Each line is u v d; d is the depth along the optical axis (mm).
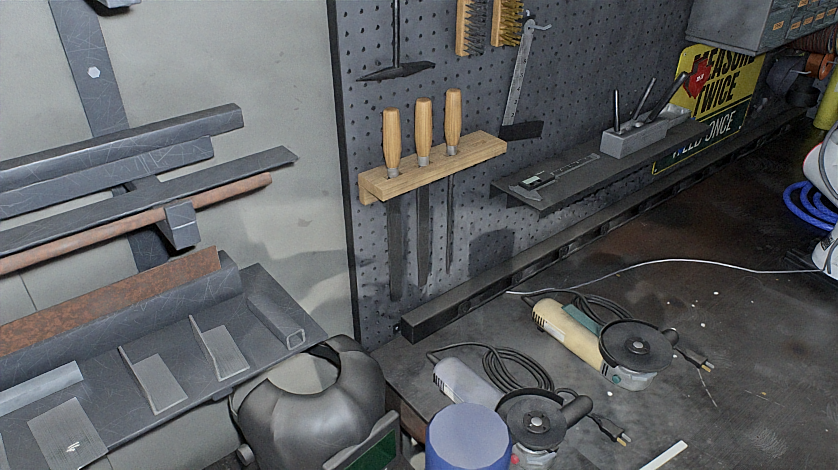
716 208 1564
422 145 916
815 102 1817
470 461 577
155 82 693
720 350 1141
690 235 1461
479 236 1196
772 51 1685
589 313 1217
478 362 1117
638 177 1514
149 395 643
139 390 689
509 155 1140
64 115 649
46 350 688
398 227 974
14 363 671
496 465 577
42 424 649
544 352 1138
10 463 612
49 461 612
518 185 1121
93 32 625
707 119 1609
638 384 1023
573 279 1321
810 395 1050
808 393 1054
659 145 1272
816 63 1836
